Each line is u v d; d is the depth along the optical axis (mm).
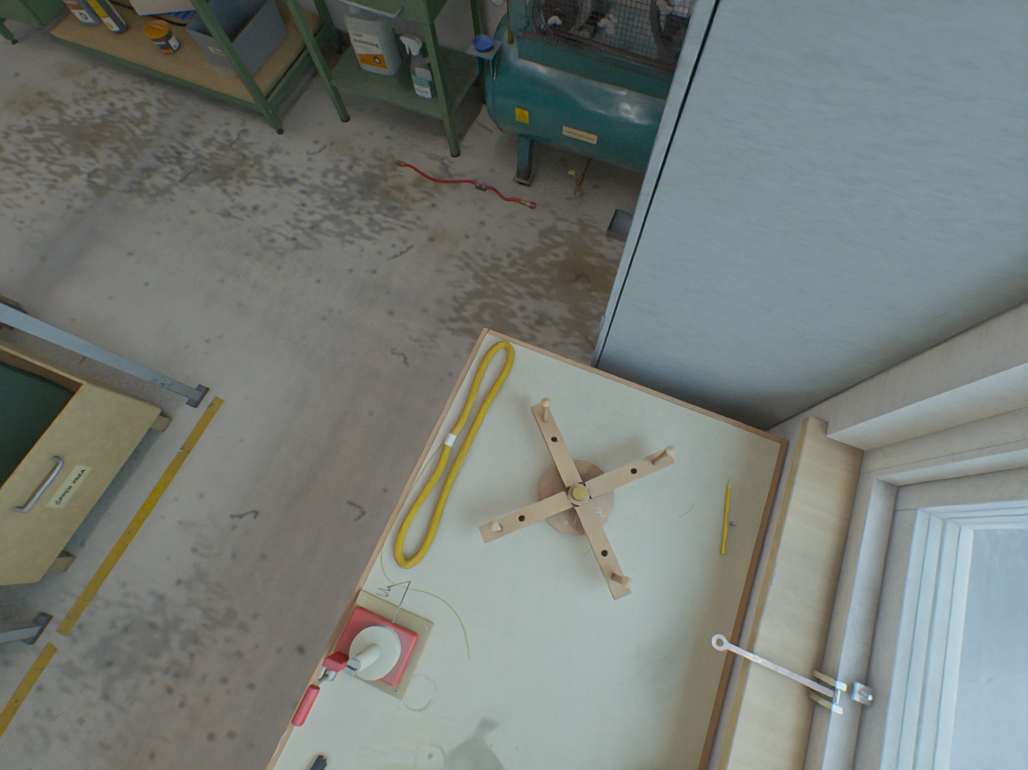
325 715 792
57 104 2456
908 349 643
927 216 461
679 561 863
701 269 661
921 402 612
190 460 1851
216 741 1551
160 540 1756
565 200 2225
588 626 830
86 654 1639
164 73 2319
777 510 878
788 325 697
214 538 1755
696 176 522
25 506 1498
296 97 2459
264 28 2239
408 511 885
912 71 363
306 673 1609
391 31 2087
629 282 759
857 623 684
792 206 509
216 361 1985
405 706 795
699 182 528
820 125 422
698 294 716
